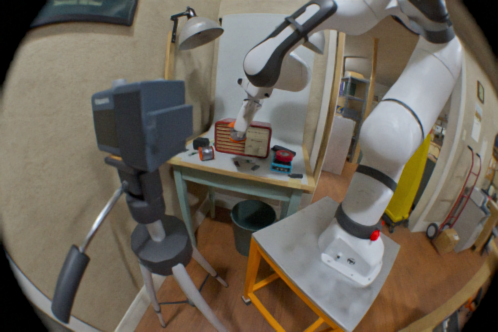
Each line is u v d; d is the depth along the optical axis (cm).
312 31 22.3
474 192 58.7
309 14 20.1
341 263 34.0
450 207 93.5
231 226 128.2
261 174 63.0
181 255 19.8
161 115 10.3
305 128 106.0
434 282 52.1
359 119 245.4
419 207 113.4
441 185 89.0
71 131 24.9
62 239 20.4
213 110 113.7
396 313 47.3
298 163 75.7
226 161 70.3
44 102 12.8
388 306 55.3
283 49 25.4
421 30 10.4
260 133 70.5
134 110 9.4
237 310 67.2
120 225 48.2
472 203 59.0
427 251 86.7
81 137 29.0
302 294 29.6
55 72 13.1
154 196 16.3
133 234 19.7
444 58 9.0
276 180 60.7
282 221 49.9
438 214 102.0
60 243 19.1
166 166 77.1
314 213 54.1
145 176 14.6
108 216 42.2
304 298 29.1
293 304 71.7
